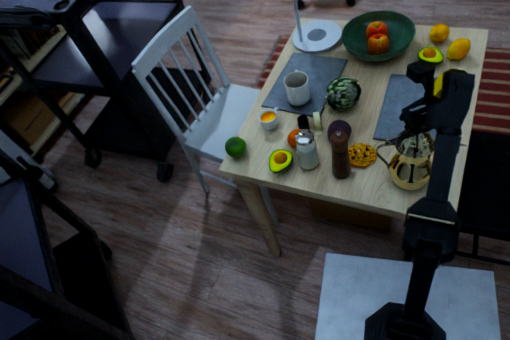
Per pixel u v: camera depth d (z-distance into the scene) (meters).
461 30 1.441
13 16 1.562
